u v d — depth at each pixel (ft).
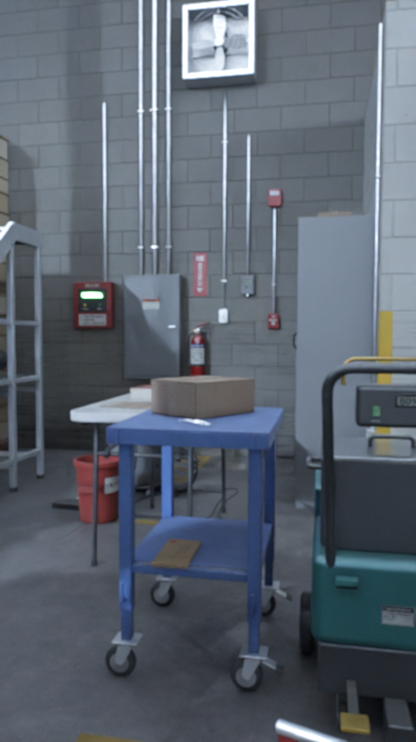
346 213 13.188
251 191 17.130
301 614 6.472
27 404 18.847
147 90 17.537
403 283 10.898
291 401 17.260
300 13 16.590
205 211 17.418
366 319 11.816
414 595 4.998
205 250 17.485
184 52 16.538
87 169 18.023
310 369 12.081
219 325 17.534
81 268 18.241
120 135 17.772
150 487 12.236
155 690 5.961
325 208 16.766
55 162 18.209
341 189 16.652
